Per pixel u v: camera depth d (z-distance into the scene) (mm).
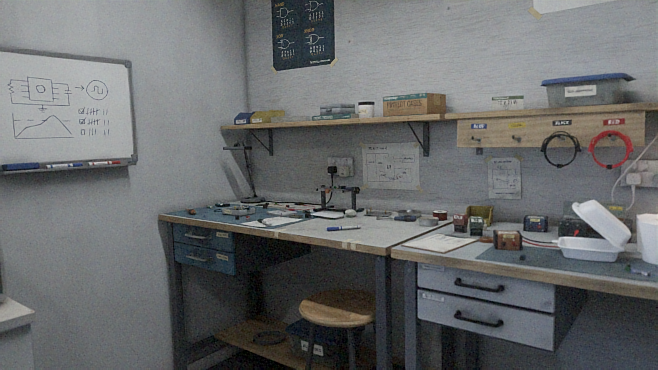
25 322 1230
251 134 2661
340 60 2229
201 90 2404
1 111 1702
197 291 2436
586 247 1334
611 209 1467
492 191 1835
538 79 1695
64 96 1870
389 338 1525
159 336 2269
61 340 1911
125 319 2127
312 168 2403
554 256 1276
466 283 1322
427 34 1943
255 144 2648
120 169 2079
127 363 2144
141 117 2148
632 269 1132
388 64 2070
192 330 2421
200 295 2452
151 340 2236
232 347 2626
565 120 1460
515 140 1560
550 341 1196
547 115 1491
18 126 1747
